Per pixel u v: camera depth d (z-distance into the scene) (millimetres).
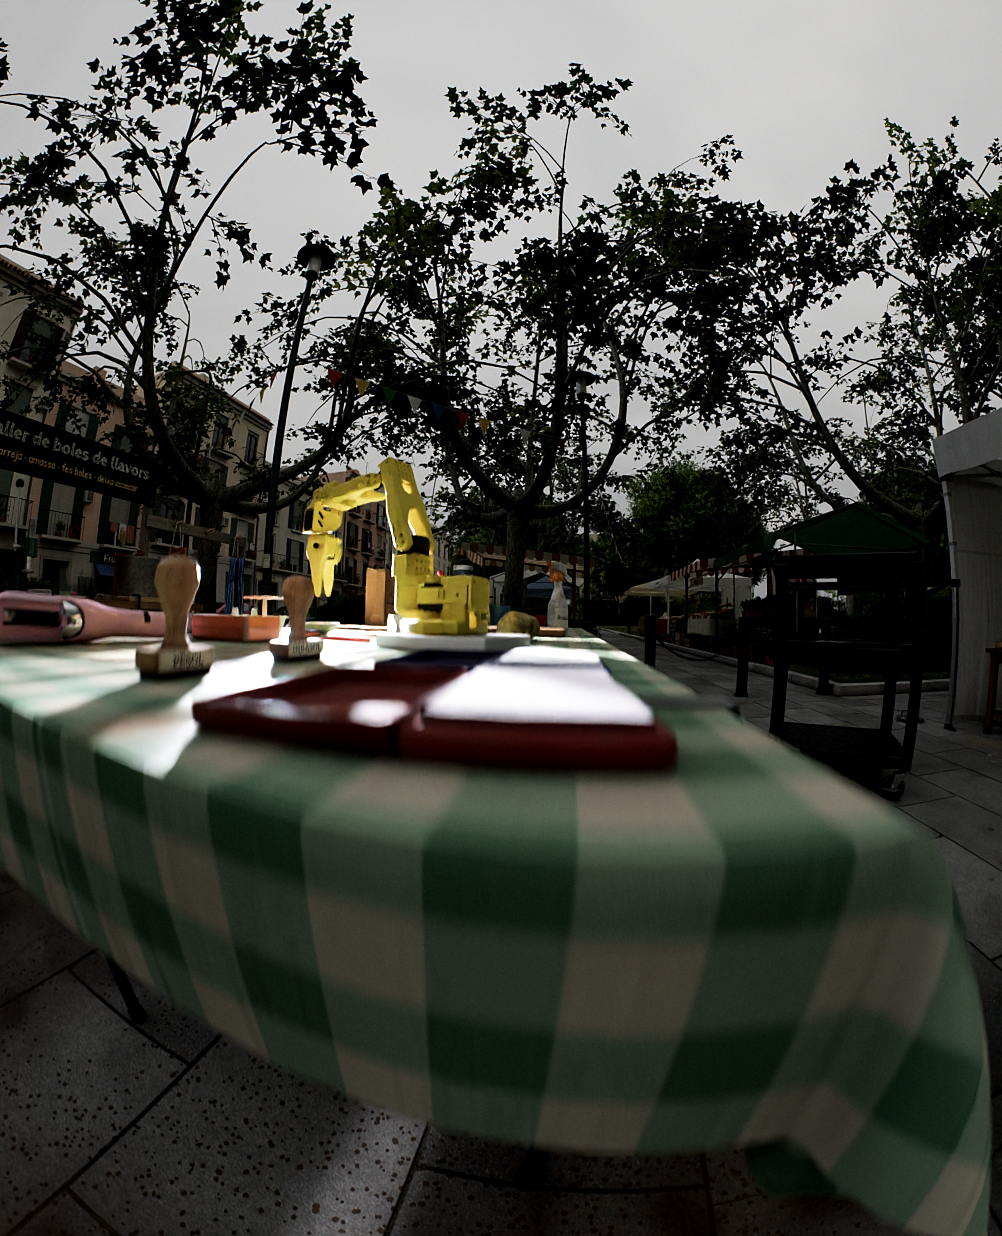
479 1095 55
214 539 2418
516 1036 55
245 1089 345
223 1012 72
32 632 274
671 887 52
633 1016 51
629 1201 199
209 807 70
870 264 4177
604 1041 51
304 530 633
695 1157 244
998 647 1565
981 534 1827
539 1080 53
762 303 4076
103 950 85
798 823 57
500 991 56
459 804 76
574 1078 51
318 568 630
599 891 54
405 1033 59
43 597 282
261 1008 68
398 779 87
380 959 61
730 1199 163
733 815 65
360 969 62
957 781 1157
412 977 60
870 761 1263
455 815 71
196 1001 74
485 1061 55
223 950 70
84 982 425
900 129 1977
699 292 4492
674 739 88
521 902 57
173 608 192
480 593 503
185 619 200
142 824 75
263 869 67
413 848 61
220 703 105
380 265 4114
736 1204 152
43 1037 264
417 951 60
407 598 541
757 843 54
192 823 71
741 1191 169
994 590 1800
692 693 193
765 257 5526
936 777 1261
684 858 53
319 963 64
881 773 1466
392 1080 59
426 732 96
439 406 5254
